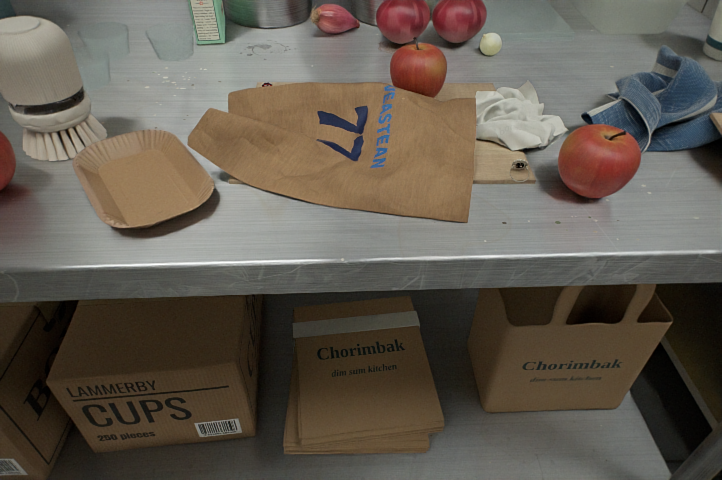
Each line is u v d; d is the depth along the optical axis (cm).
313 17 75.8
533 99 61.1
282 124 56.2
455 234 45.6
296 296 124.9
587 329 86.6
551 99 64.4
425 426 95.6
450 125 51.4
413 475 93.9
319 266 43.2
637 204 49.1
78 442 97.9
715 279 46.7
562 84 67.5
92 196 46.3
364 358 105.4
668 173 52.9
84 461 95.3
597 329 86.7
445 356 112.7
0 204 47.8
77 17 81.9
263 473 93.8
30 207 47.5
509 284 45.9
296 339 108.6
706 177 52.4
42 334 90.4
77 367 83.0
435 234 45.6
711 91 57.8
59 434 95.9
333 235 45.3
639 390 134.9
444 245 44.5
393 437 95.8
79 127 53.1
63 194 49.0
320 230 45.7
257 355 108.2
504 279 45.4
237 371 85.6
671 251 44.4
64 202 48.1
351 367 103.9
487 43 72.3
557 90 66.2
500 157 53.9
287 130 52.1
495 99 59.2
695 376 117.5
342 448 95.0
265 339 115.4
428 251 43.9
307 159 52.3
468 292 126.6
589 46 76.6
